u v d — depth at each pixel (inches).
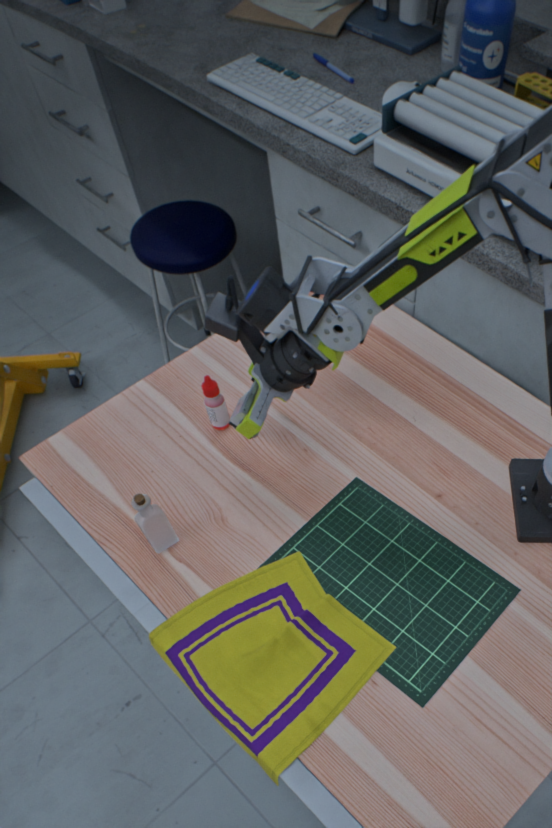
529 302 37.78
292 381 27.31
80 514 31.70
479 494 32.26
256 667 27.50
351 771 25.75
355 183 40.05
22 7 54.21
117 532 31.18
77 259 91.98
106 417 34.77
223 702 27.09
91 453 33.56
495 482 32.62
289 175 45.73
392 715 26.85
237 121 44.26
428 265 20.19
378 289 21.46
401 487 32.46
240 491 32.34
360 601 29.27
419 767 25.83
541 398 42.63
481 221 18.56
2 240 94.17
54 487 32.50
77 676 61.50
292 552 30.51
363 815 24.95
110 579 30.07
